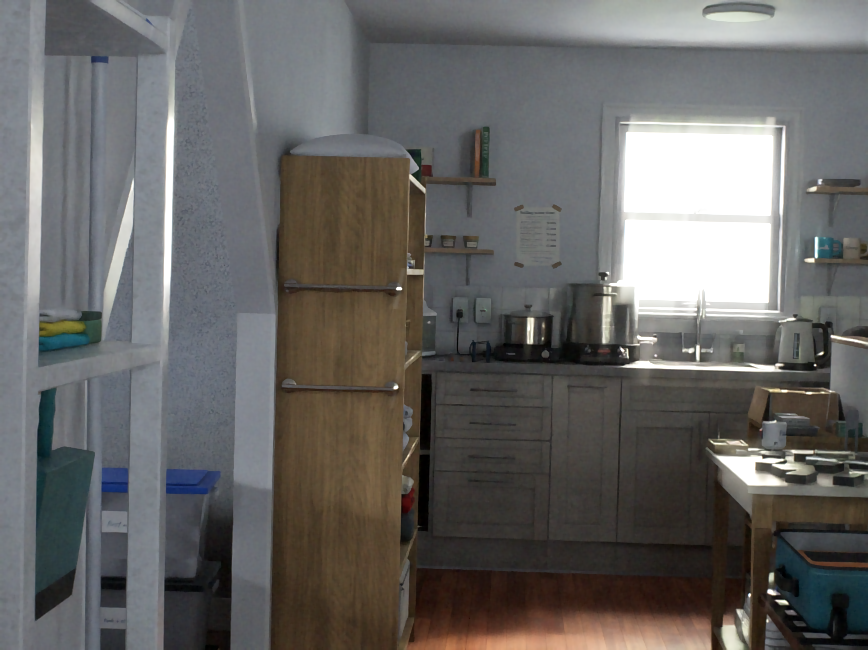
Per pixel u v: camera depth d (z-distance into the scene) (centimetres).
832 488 411.3
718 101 729.8
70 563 229.5
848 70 726.5
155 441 164.8
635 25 663.9
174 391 484.5
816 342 730.4
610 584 665.1
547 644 553.8
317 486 463.2
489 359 682.1
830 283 729.5
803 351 679.9
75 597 255.8
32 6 117.2
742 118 728.6
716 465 495.0
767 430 487.0
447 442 682.8
